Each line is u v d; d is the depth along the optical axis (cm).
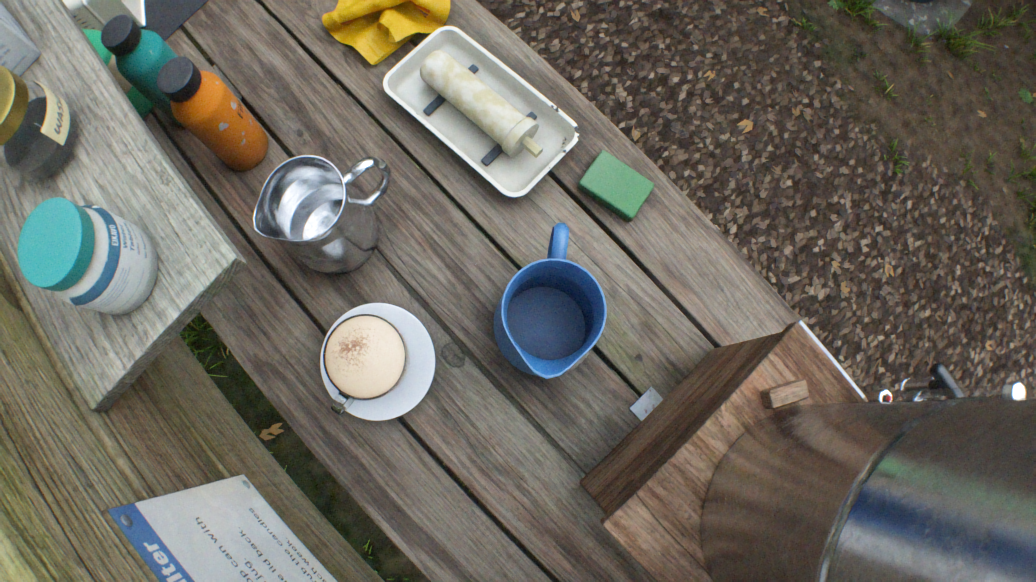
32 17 39.7
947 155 168.3
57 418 30.9
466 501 74.2
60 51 39.2
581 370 76.9
